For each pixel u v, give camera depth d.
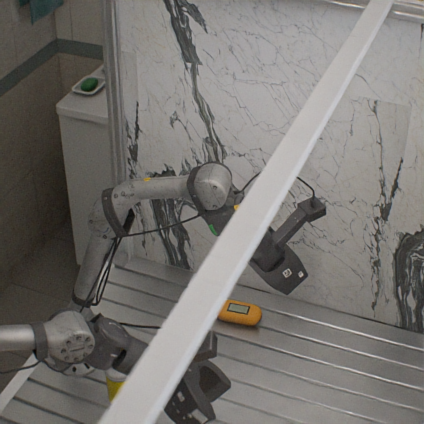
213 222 1.430
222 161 1.802
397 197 1.667
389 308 1.846
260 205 0.866
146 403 0.641
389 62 1.504
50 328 1.230
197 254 1.997
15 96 2.928
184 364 0.686
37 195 3.252
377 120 1.585
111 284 1.994
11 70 2.861
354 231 1.763
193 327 0.714
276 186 0.896
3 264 3.118
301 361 1.779
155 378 0.663
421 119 1.544
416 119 1.548
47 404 1.672
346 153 1.659
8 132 2.940
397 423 1.626
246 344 1.824
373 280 1.818
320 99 1.064
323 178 1.717
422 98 1.518
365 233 1.753
